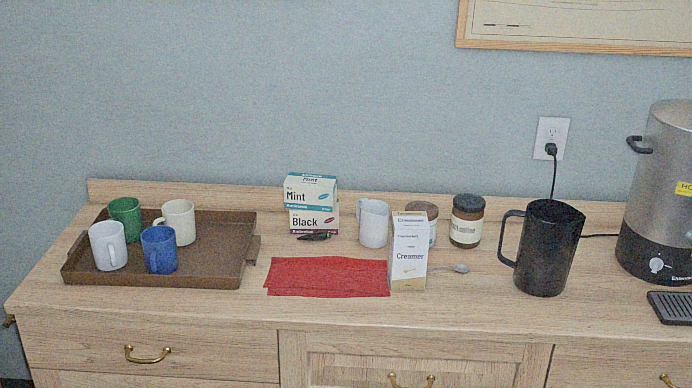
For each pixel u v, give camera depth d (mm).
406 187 1826
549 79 1656
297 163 1810
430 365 1480
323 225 1721
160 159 1828
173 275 1495
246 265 1604
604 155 1746
